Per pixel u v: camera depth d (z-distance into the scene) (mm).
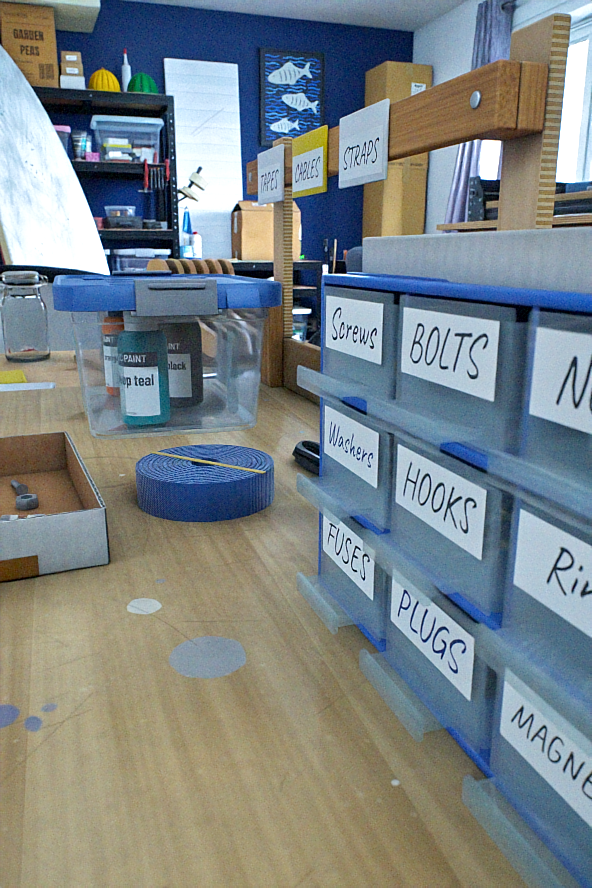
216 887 187
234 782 224
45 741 243
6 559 357
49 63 3780
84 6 3720
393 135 496
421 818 210
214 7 4374
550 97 395
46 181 3645
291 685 274
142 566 378
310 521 441
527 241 193
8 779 225
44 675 281
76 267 3747
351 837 203
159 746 240
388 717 255
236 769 230
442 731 248
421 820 209
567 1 3482
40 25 3723
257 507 456
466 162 4055
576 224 1740
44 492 483
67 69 3832
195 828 206
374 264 293
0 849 199
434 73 4662
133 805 215
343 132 565
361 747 240
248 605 336
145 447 607
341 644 303
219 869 193
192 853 198
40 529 360
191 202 4564
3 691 270
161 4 4315
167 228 4655
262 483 455
